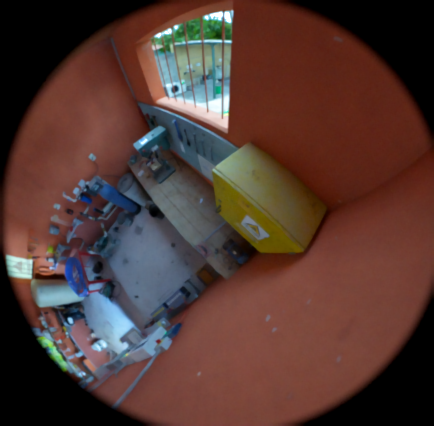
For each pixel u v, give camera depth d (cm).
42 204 47.3
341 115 17.1
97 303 159.8
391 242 9.2
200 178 151.9
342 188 33.6
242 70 24.7
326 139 27.0
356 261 17.1
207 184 149.5
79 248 151.8
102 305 161.0
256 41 11.3
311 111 23.7
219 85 337.0
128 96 83.7
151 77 54.5
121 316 160.6
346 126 18.3
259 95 31.1
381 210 15.4
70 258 114.4
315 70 11.5
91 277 172.7
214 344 32.7
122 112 96.2
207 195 145.4
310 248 42.0
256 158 51.8
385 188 15.4
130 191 169.9
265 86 26.4
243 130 51.8
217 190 63.8
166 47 219.8
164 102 78.3
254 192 46.9
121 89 67.6
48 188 52.3
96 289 171.8
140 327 158.4
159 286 190.8
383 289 6.4
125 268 195.9
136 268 197.8
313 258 35.4
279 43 9.1
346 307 11.7
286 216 44.4
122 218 212.6
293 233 42.6
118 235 214.7
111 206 175.5
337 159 28.5
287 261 51.5
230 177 48.6
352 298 11.9
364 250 16.4
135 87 70.5
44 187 44.5
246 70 24.0
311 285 26.4
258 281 60.3
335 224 35.7
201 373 18.0
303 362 8.4
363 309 7.9
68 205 98.8
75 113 39.8
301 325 17.6
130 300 176.4
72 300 97.7
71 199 96.3
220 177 49.2
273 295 38.5
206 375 16.5
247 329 30.7
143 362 37.4
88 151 91.6
